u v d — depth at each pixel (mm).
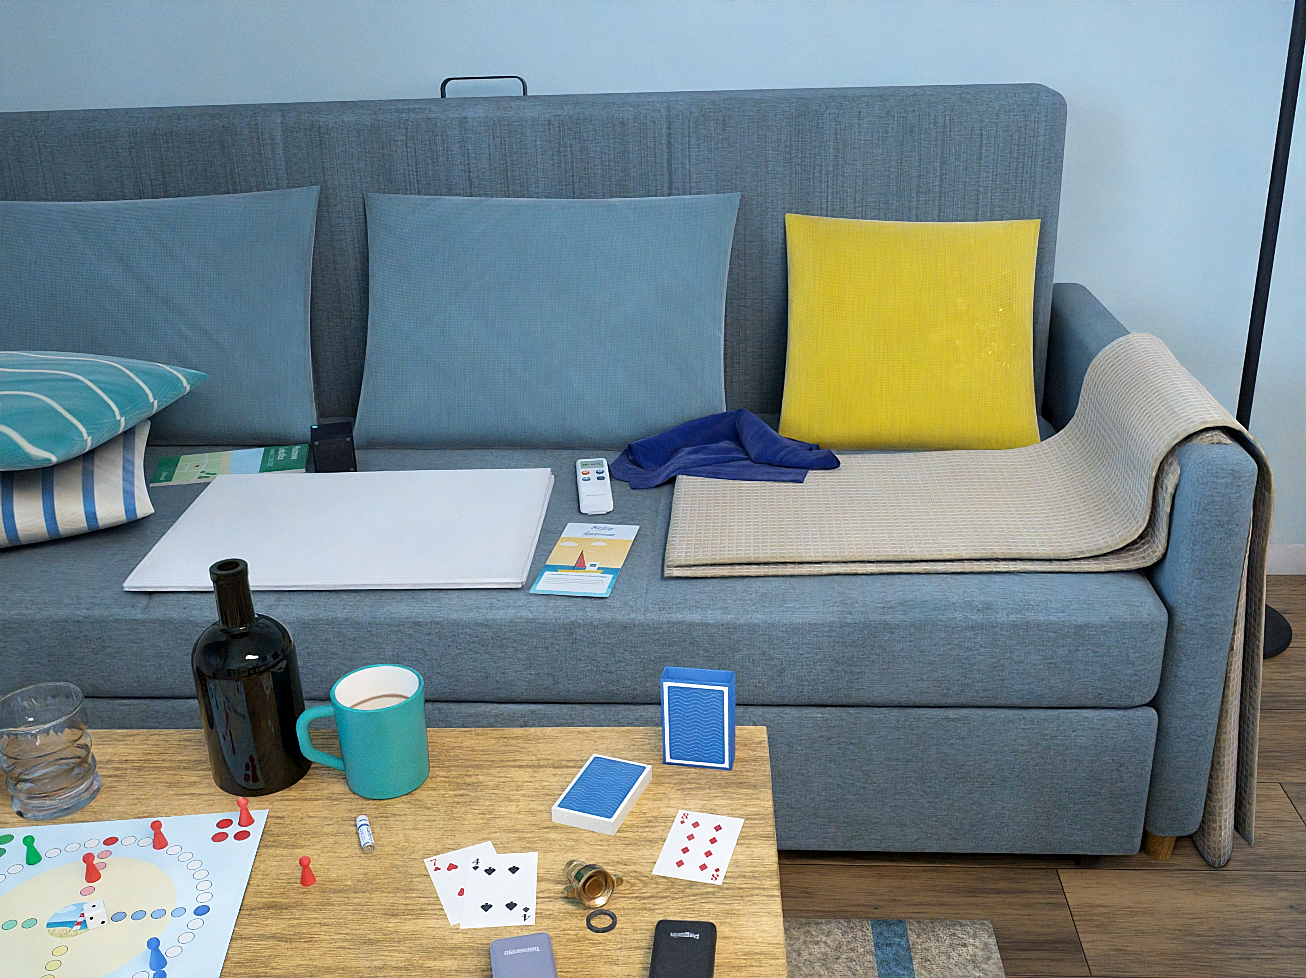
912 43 2168
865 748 1622
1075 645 1541
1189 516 1512
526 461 2000
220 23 2235
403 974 963
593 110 2069
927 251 2021
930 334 1979
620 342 1996
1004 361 1974
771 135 2055
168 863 1087
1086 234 2268
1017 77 2176
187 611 1621
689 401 1998
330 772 1206
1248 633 1636
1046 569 1595
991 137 2028
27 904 1043
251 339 2071
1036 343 2157
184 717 1678
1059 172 2060
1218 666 1574
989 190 2059
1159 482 1561
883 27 2161
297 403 2093
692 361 2005
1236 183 2216
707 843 1092
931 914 1645
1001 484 1813
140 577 1640
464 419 2026
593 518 1803
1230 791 1674
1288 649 2218
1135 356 1765
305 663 1627
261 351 2075
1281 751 1943
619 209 2047
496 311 2013
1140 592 1553
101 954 988
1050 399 2193
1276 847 1739
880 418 1972
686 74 2213
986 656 1555
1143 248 2270
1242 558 1525
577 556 1684
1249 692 1652
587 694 1616
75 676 1660
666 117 2065
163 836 1106
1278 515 2442
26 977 967
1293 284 2274
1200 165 2209
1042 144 2029
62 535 1731
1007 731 1598
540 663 1603
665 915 1013
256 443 2106
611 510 1810
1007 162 2041
